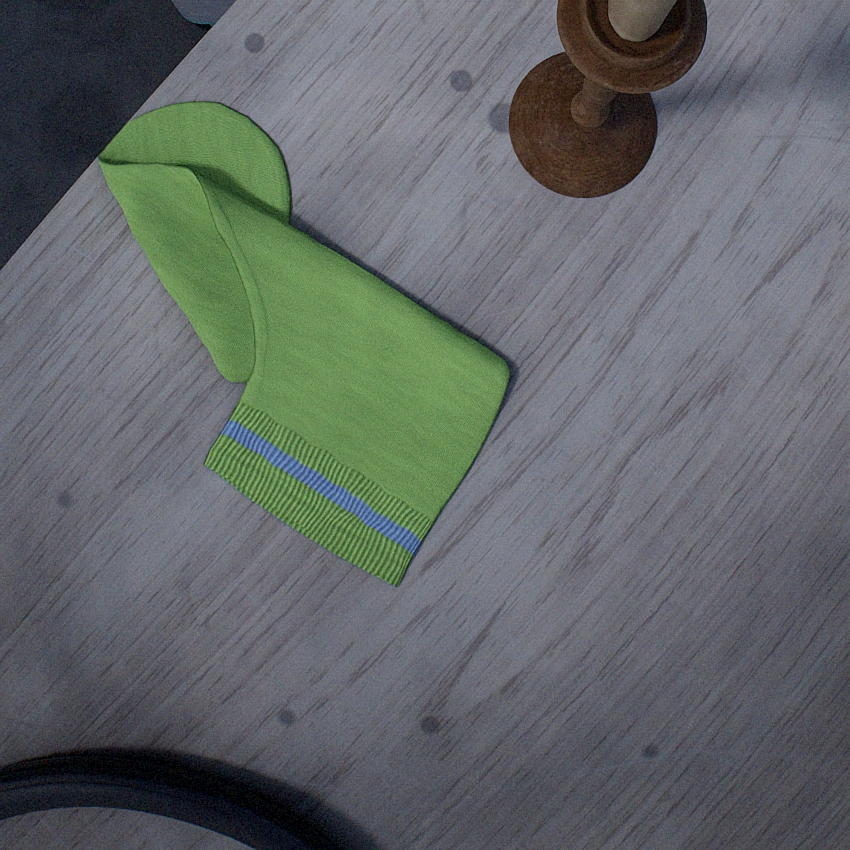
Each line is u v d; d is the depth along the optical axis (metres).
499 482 0.356
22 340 0.367
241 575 0.346
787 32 0.402
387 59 0.398
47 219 0.380
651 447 0.360
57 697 0.331
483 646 0.340
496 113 0.392
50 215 0.381
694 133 0.391
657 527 0.352
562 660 0.339
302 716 0.332
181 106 0.391
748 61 0.398
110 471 0.355
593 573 0.347
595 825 0.321
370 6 0.403
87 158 1.294
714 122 0.392
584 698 0.335
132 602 0.342
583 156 0.377
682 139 0.390
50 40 1.336
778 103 0.394
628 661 0.338
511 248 0.379
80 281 0.374
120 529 0.349
